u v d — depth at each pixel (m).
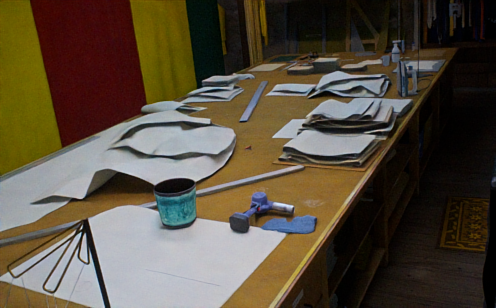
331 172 2.795
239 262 2.010
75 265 2.133
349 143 3.009
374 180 3.228
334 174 2.763
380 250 3.316
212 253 2.100
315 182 2.687
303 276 1.903
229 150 3.269
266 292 1.801
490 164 4.807
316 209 2.382
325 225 2.223
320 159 2.956
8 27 4.575
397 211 3.806
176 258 2.093
